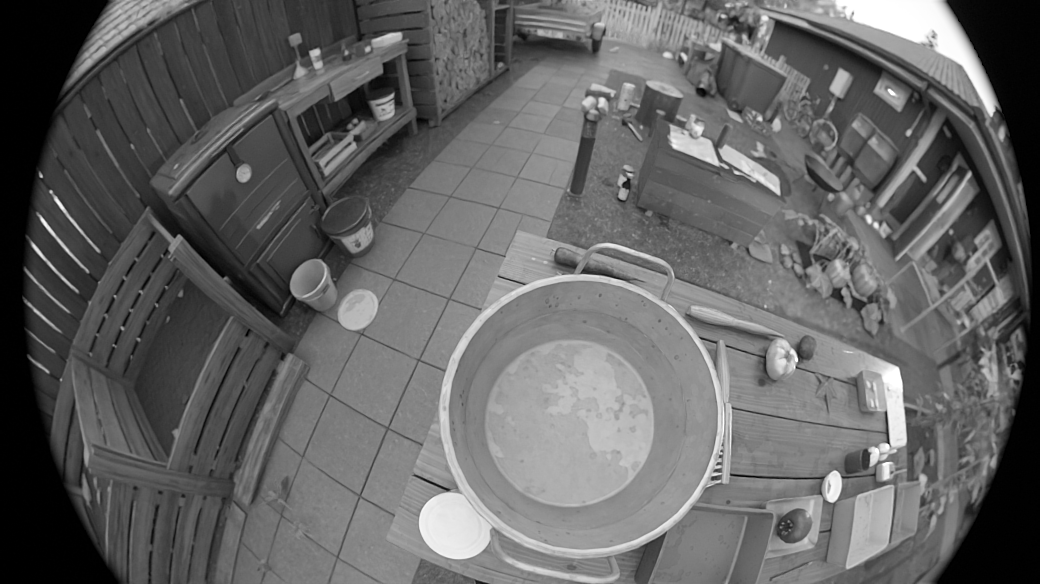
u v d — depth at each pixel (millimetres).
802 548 263
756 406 465
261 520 750
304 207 1289
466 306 1482
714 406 320
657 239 1819
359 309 1421
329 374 1224
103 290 423
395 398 1204
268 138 924
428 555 318
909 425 709
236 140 767
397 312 1437
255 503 789
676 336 390
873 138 2053
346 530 844
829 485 336
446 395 307
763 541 272
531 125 2497
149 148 578
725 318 543
